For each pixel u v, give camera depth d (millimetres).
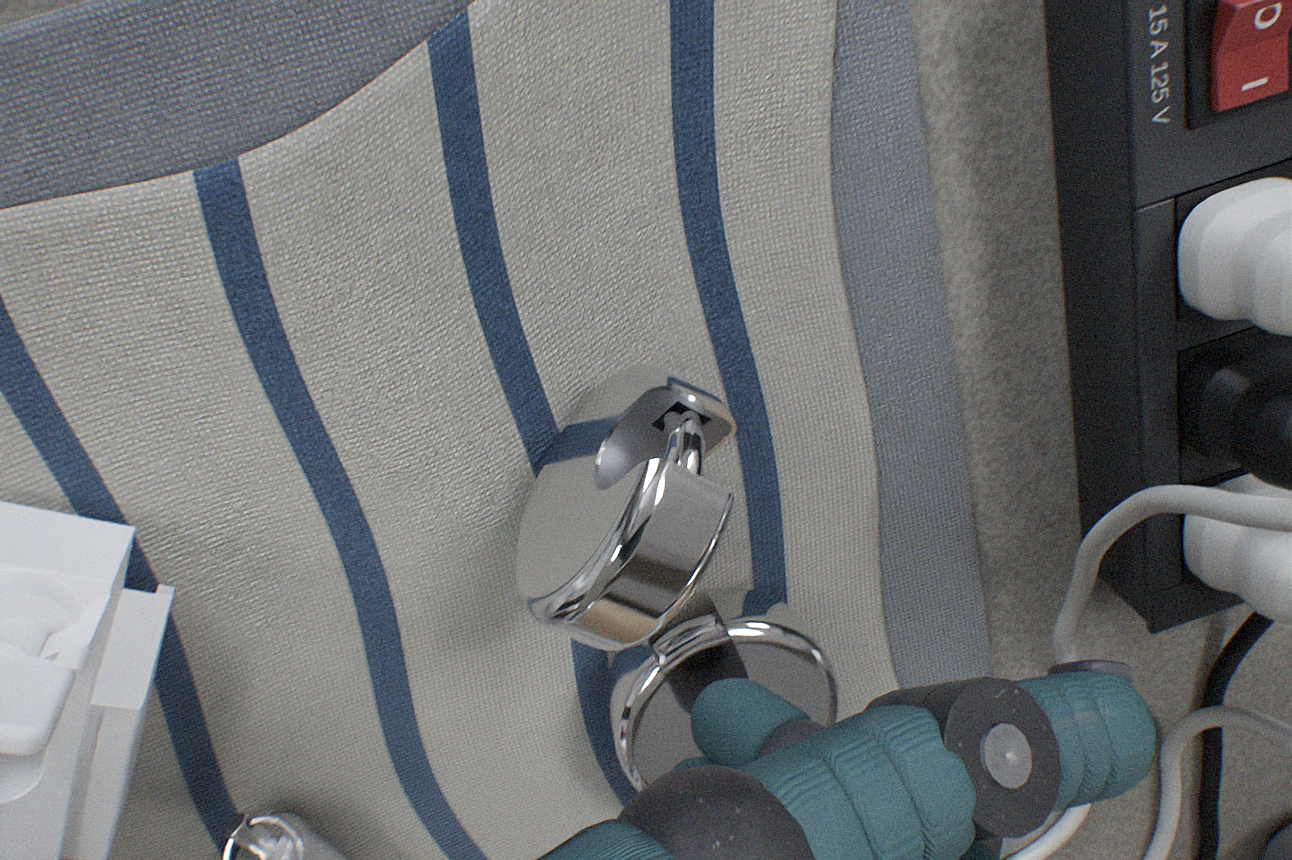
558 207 275
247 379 279
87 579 261
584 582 246
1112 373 308
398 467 297
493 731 341
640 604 248
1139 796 424
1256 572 292
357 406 288
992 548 359
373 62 254
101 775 290
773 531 329
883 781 111
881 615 350
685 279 290
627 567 242
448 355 286
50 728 230
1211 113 263
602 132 269
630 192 277
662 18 260
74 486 283
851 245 296
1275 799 441
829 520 331
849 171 287
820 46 270
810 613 344
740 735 162
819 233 291
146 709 309
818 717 327
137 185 254
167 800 329
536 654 332
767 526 327
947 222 307
